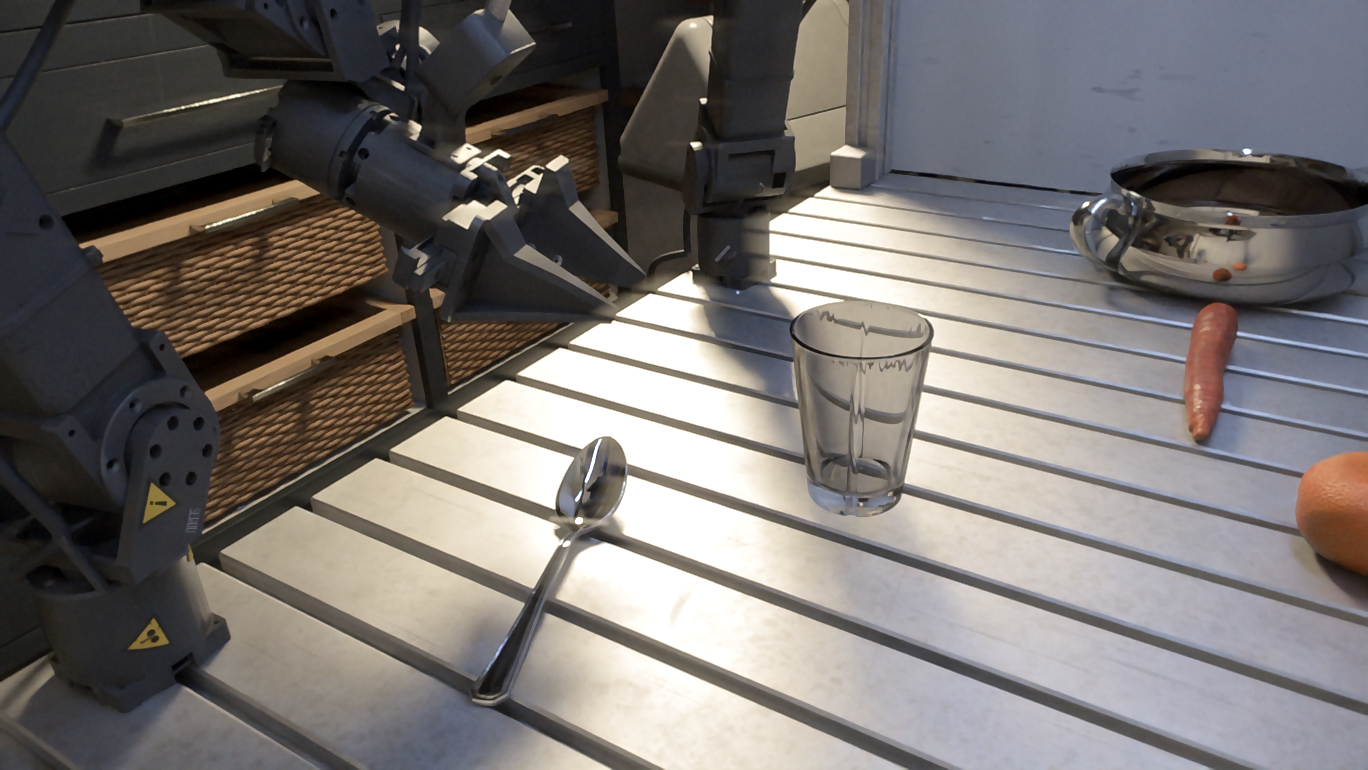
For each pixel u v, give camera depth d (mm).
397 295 1886
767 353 723
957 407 634
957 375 673
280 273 1715
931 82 1060
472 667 446
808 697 421
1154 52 935
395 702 429
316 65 501
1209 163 867
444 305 494
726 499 558
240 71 508
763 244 823
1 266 353
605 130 2229
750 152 762
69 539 403
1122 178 856
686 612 472
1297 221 705
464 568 517
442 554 523
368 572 511
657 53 3286
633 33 3160
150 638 430
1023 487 552
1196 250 730
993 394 647
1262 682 418
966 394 650
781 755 394
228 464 1625
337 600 492
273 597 516
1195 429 579
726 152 743
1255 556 491
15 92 410
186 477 429
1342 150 890
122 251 1386
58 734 423
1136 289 794
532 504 561
